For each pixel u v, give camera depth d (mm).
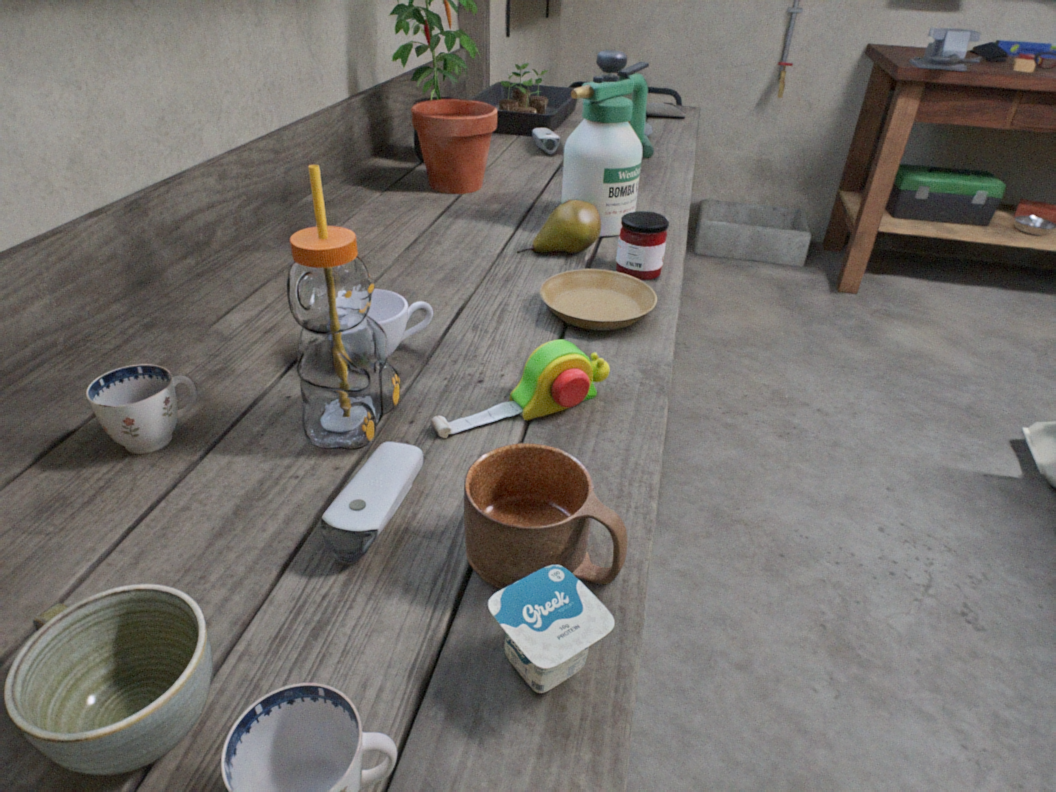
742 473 1980
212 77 968
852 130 3202
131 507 572
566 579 459
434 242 1066
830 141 3247
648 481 622
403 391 732
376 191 1256
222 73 987
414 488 603
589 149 1036
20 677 376
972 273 3243
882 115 3142
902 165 2979
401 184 1294
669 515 1828
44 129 727
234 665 455
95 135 791
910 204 2911
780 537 1775
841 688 1423
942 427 2203
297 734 393
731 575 1664
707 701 1389
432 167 1237
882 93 3001
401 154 1460
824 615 1575
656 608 1576
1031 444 2029
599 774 405
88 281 784
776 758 1297
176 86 903
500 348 807
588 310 887
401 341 813
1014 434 2185
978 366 2529
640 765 1278
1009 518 1863
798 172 3351
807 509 1865
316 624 484
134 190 861
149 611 432
